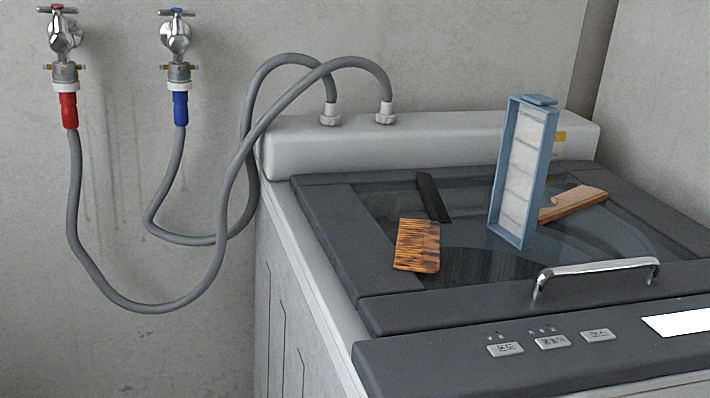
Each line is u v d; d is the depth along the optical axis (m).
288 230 0.897
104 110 1.097
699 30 1.131
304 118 1.103
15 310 1.195
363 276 0.749
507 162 0.865
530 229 0.833
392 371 0.594
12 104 1.049
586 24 1.315
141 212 1.191
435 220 0.897
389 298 0.710
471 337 0.651
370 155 1.071
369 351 0.619
